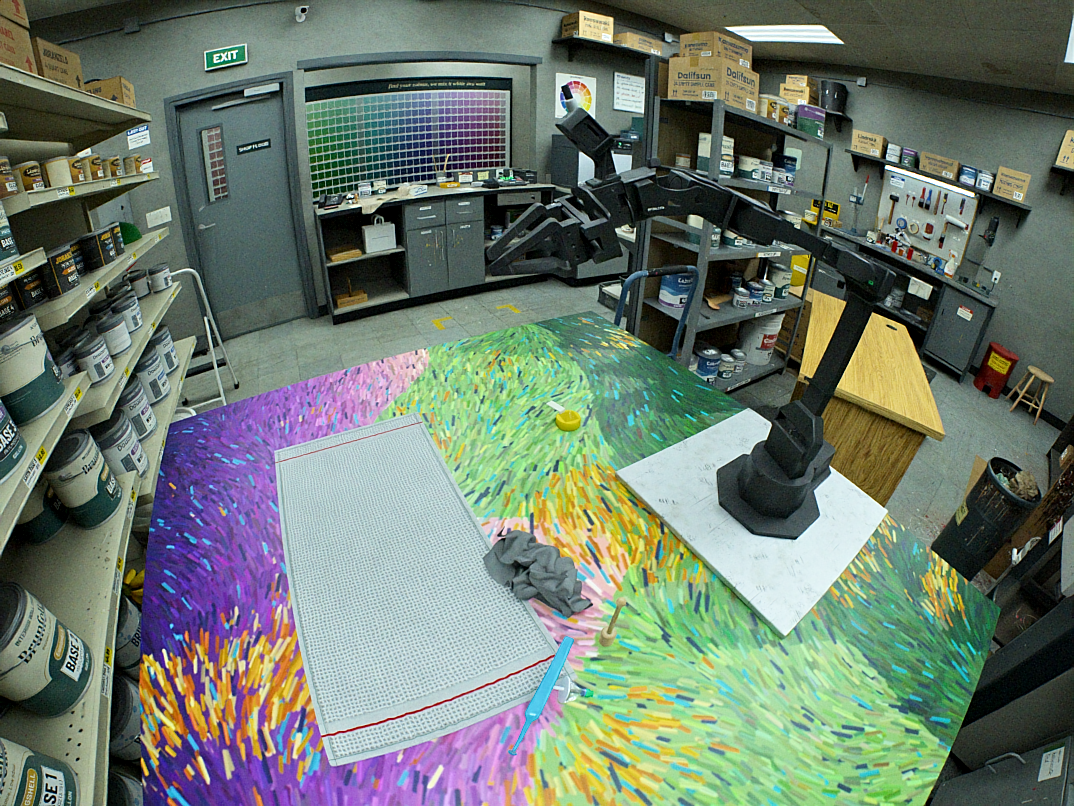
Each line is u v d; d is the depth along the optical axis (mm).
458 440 877
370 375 1080
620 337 1265
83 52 1409
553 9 2875
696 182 374
